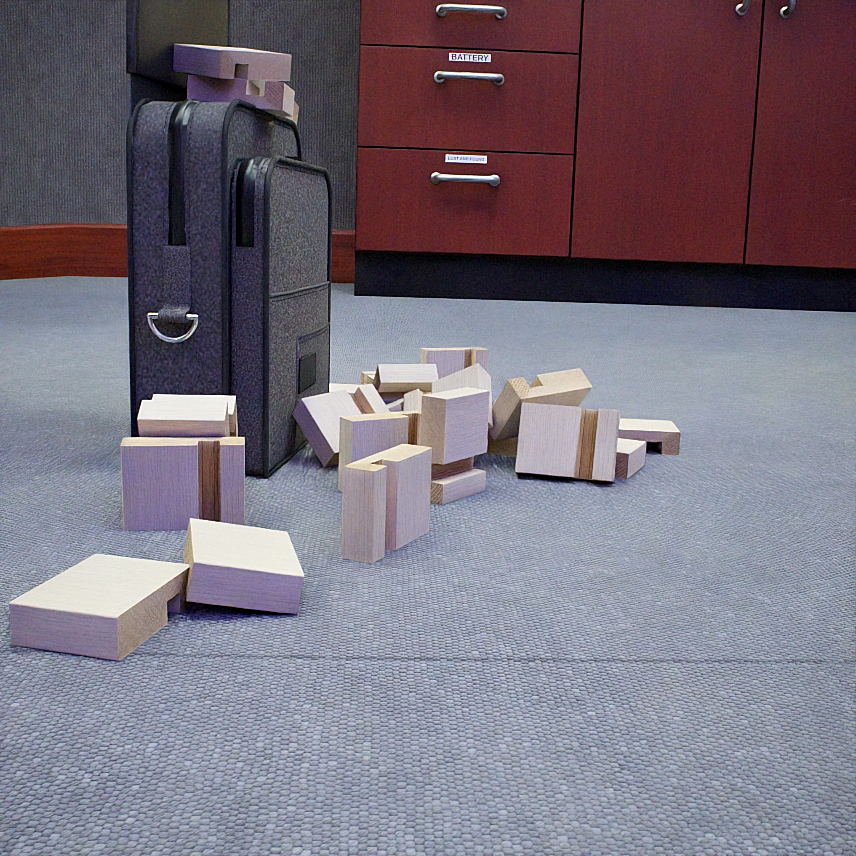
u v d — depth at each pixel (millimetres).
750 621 450
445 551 535
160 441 552
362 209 2260
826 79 2249
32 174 2749
